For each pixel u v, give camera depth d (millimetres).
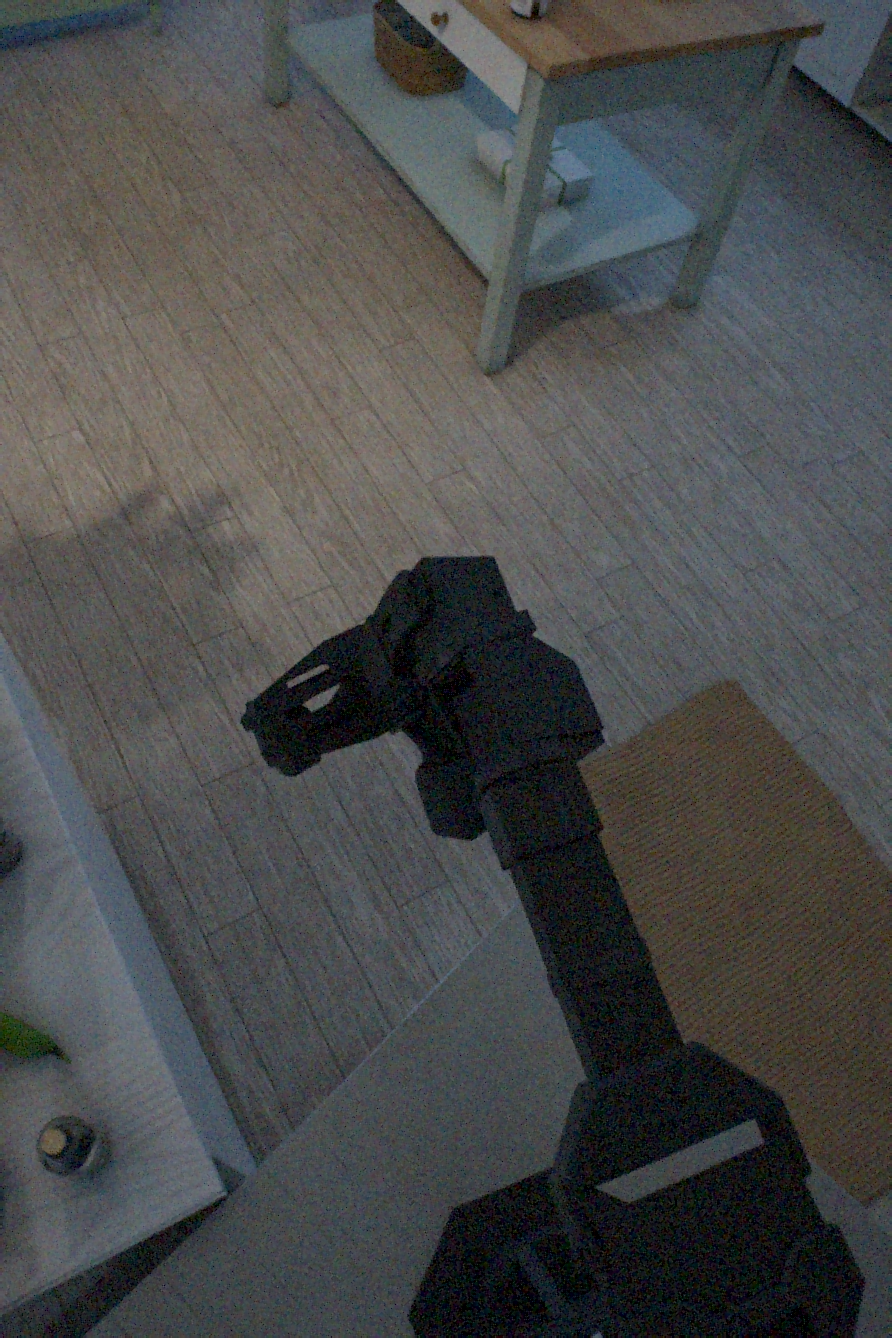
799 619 2144
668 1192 381
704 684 2031
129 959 839
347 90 2578
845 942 1781
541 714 460
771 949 1759
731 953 1747
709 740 1957
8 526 2029
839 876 1844
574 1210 375
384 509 2165
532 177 1955
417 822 1808
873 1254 767
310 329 2417
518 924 874
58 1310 1362
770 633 2116
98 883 885
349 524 2133
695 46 1833
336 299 2481
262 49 3039
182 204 2602
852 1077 1660
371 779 1840
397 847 1780
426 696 530
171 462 2161
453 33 1933
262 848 1750
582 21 1807
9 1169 668
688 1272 365
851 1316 356
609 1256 367
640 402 2422
